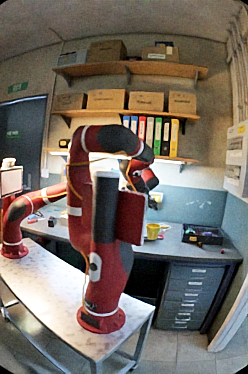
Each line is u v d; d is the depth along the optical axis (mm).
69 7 1119
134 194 581
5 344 875
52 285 876
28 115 2035
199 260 1139
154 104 1490
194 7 1002
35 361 818
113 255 628
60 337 546
